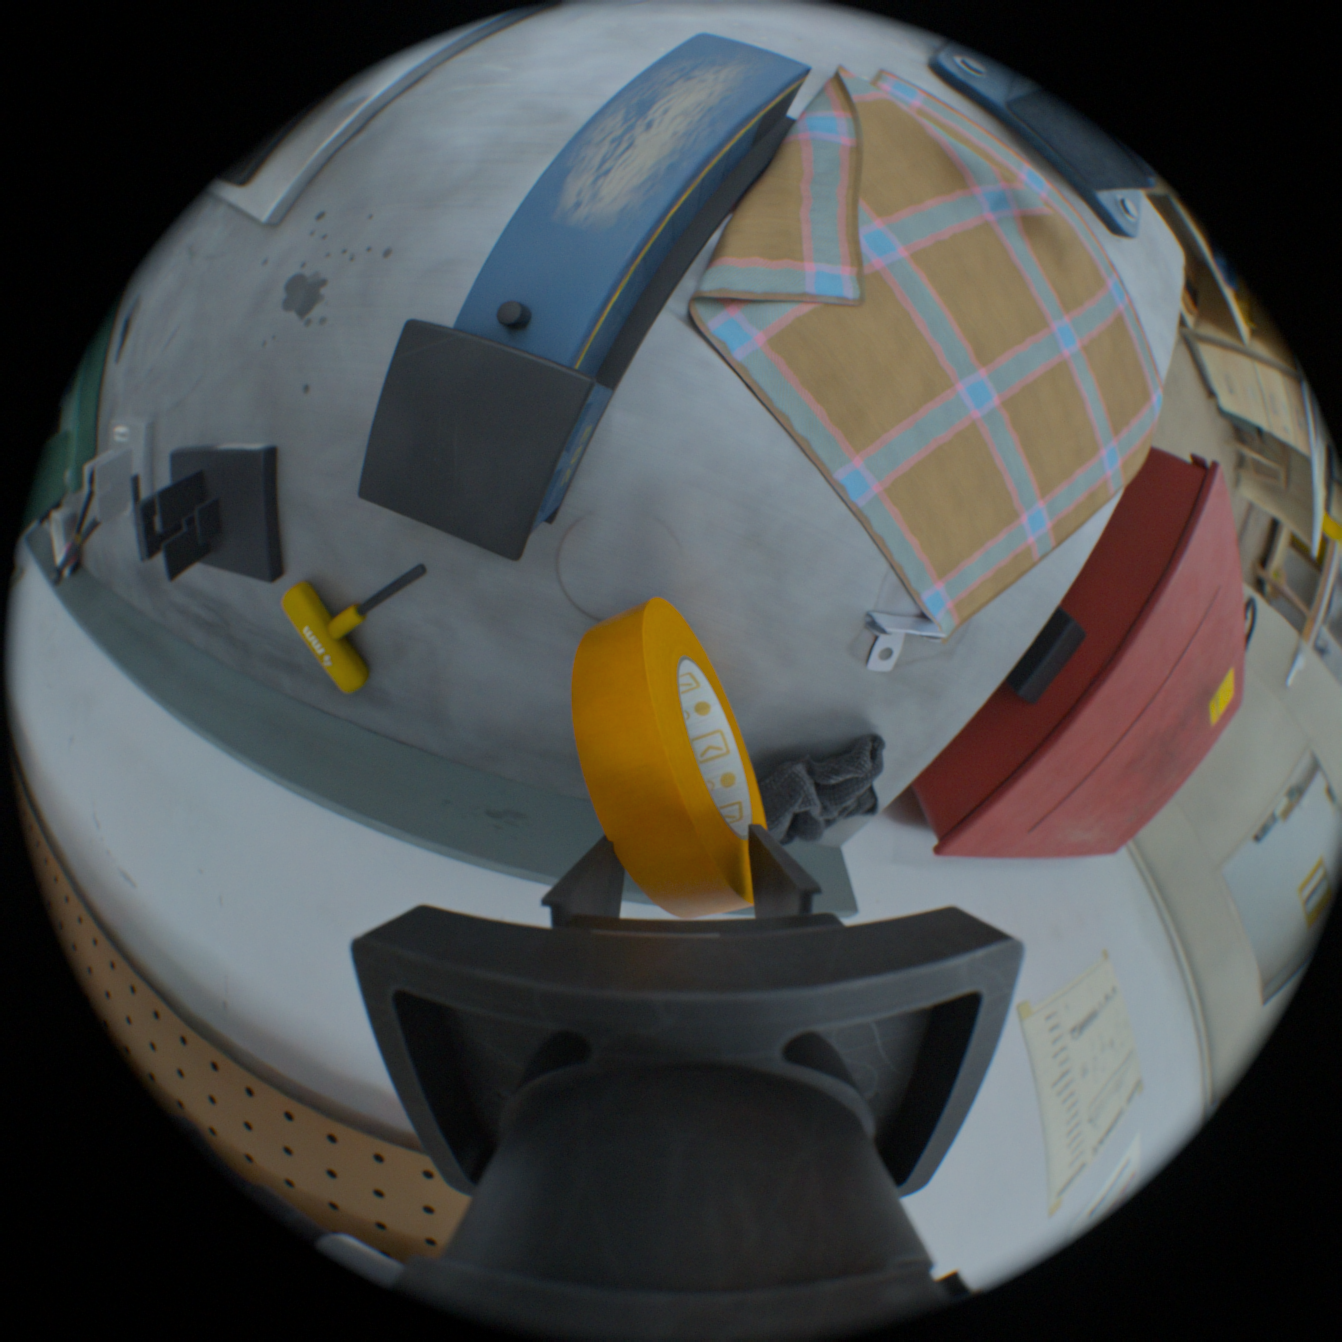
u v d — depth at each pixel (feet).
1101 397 0.406
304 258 0.223
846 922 1.035
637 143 0.165
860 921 1.052
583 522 0.596
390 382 0.274
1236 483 2.190
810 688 0.802
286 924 0.455
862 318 0.410
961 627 0.727
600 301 0.284
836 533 0.618
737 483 0.570
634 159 0.180
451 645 0.710
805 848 1.130
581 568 0.640
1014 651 0.767
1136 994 0.943
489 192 0.261
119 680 0.395
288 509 0.506
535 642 0.716
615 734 0.385
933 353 0.430
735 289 0.376
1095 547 0.779
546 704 0.801
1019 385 0.436
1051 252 0.245
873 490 0.569
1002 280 0.325
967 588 0.669
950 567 0.644
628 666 0.411
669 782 0.363
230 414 0.352
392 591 0.609
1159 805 1.389
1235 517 2.607
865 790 0.916
